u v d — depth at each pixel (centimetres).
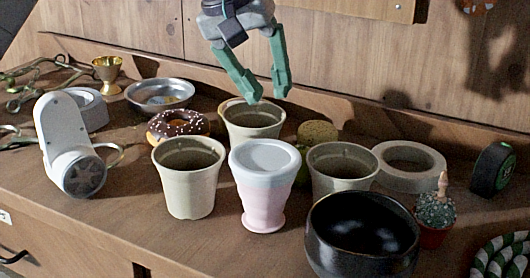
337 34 87.8
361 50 86.9
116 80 110.2
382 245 60.9
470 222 68.6
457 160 82.7
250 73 68.0
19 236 78.8
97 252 70.0
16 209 74.4
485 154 72.6
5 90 105.1
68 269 75.6
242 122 81.9
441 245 64.4
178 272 61.8
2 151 83.5
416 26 80.9
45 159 70.8
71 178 72.4
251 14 59.9
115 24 111.0
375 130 88.3
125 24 109.6
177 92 102.1
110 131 90.1
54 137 69.5
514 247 61.7
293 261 61.8
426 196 62.4
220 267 60.7
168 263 62.0
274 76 65.6
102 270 71.2
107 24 112.1
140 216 69.1
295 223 68.2
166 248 63.5
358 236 62.3
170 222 68.1
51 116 68.0
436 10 78.5
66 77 111.5
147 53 107.7
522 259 59.8
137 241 64.6
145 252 63.3
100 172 72.9
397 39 83.2
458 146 82.3
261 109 81.7
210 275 59.6
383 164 76.7
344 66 89.5
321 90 91.8
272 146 66.8
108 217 68.8
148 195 73.4
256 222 66.4
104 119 91.2
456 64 80.2
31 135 88.4
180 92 101.8
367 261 51.0
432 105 84.7
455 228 67.4
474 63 78.9
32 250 78.6
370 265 51.1
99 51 112.4
